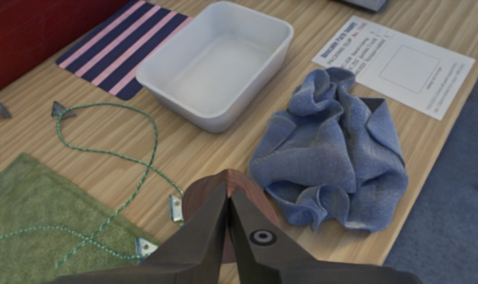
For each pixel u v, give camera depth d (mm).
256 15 410
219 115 316
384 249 281
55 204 336
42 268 298
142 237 306
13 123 418
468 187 1186
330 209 293
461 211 1138
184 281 53
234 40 465
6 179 362
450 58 405
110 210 326
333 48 438
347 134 341
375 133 302
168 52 397
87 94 435
